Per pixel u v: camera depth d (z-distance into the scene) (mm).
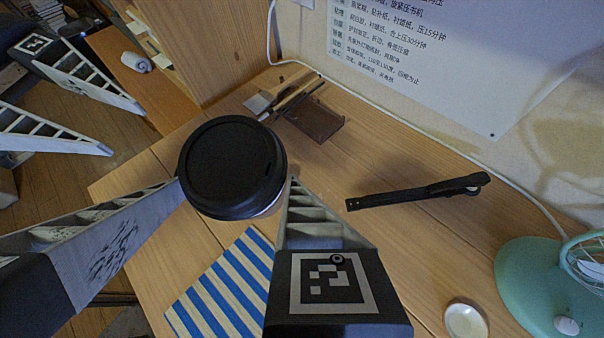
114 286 1127
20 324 59
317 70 655
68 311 71
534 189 413
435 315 342
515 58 313
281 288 51
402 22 393
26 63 166
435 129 487
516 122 361
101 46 893
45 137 143
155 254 428
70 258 72
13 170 1577
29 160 1610
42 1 1934
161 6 448
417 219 416
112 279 1145
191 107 668
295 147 523
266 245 414
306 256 61
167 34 484
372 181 462
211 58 581
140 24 579
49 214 1371
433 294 356
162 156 546
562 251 251
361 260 59
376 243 402
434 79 415
